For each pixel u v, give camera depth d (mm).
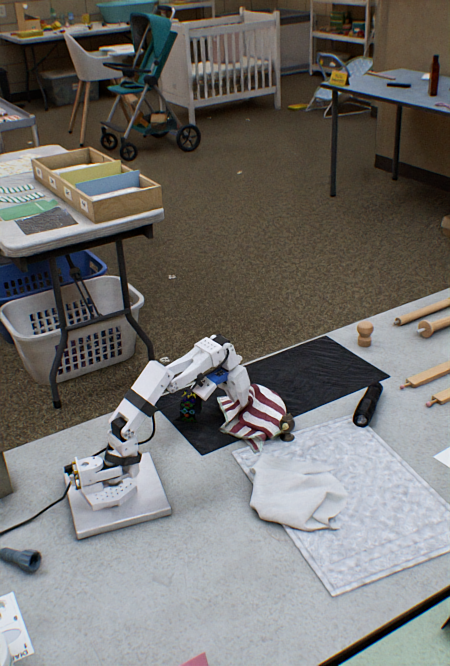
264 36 7152
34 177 3151
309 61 9045
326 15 8756
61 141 6648
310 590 1152
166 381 1307
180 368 1371
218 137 6487
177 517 1309
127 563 1221
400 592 1140
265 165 5679
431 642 1059
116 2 8340
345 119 6820
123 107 6888
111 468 1315
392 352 1761
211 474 1406
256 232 4474
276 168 5596
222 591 1159
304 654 1053
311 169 5529
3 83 7802
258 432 1487
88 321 2825
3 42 7964
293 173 5465
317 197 4972
